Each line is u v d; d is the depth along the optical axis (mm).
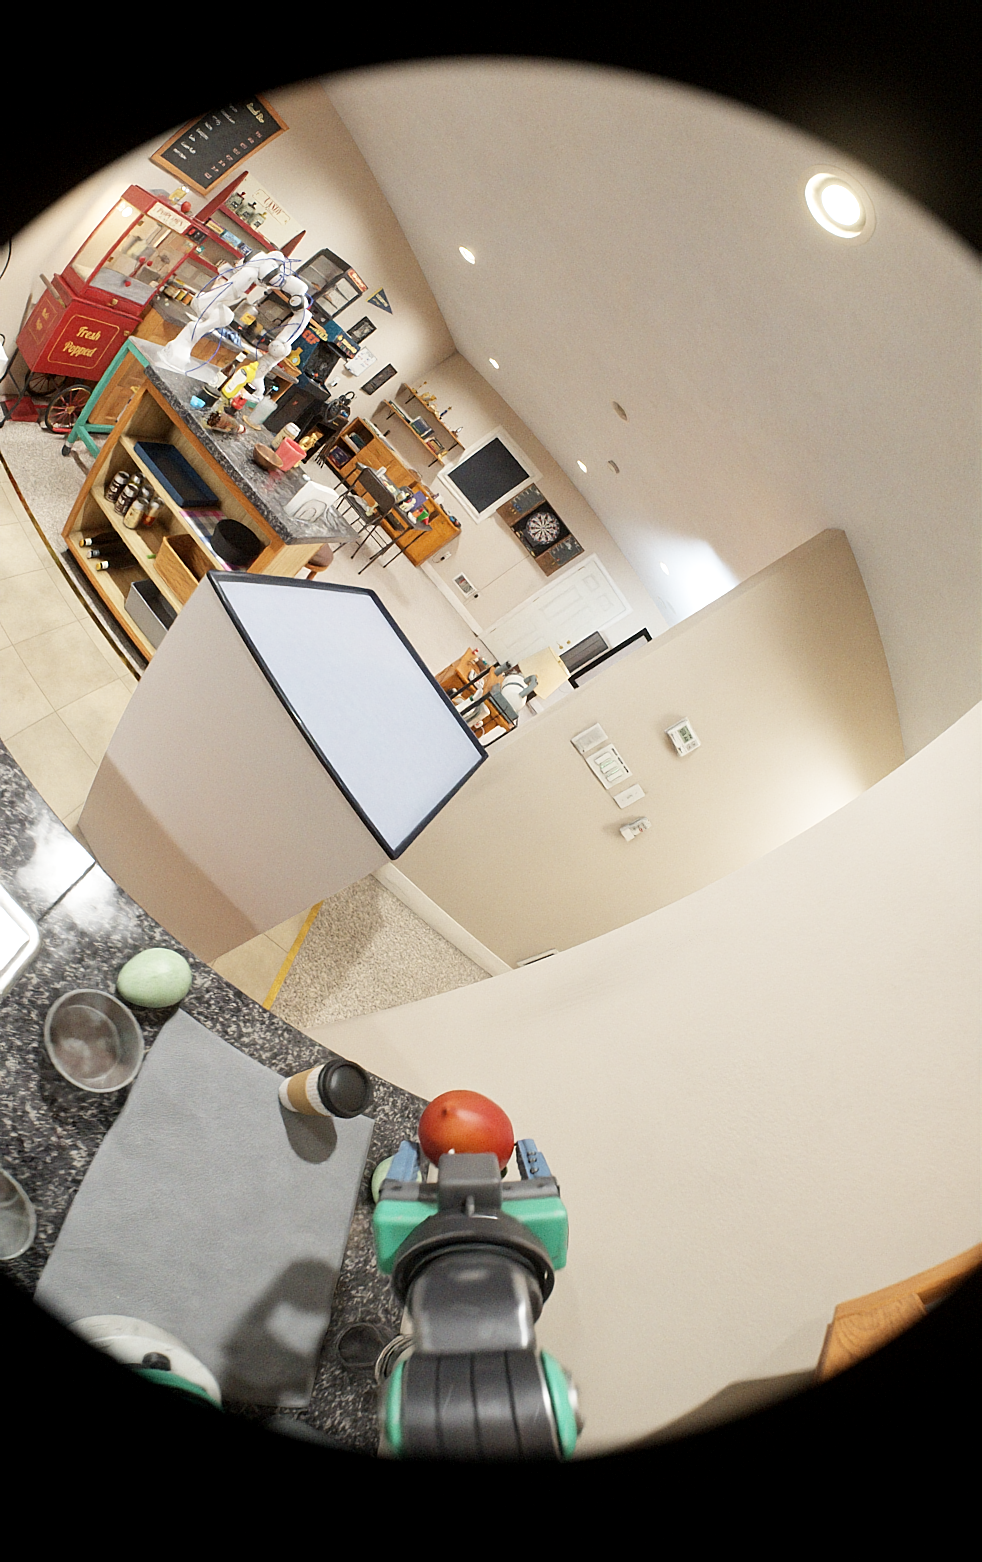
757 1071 331
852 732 1428
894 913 340
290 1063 398
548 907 2004
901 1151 159
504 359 3123
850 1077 254
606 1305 189
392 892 2034
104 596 1227
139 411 929
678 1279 185
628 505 3589
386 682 950
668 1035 440
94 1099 204
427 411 4789
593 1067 467
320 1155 341
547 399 3147
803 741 1478
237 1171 261
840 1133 218
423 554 5453
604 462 3238
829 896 425
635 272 872
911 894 337
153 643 1365
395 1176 147
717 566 2585
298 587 834
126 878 913
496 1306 57
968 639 735
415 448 5067
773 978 404
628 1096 404
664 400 1564
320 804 644
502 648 6391
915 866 353
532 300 1656
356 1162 365
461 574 5910
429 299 2896
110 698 1216
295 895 720
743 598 1265
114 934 317
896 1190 133
